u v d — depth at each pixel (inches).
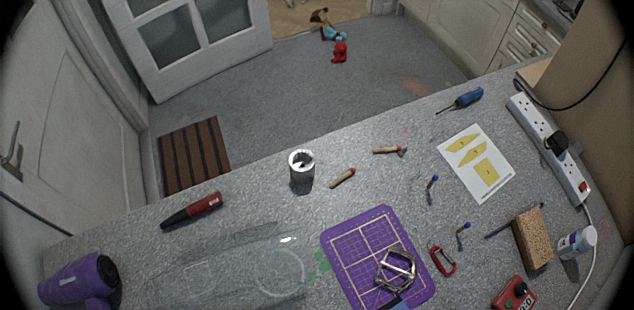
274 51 79.42
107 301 14.17
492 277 16.13
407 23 87.15
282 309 15.77
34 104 24.12
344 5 91.99
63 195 27.26
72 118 34.89
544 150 20.38
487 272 16.35
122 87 53.78
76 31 36.95
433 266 16.89
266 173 20.40
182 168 60.63
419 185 19.81
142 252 17.23
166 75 65.18
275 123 66.66
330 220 18.67
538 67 26.29
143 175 59.78
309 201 19.35
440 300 15.71
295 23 86.37
